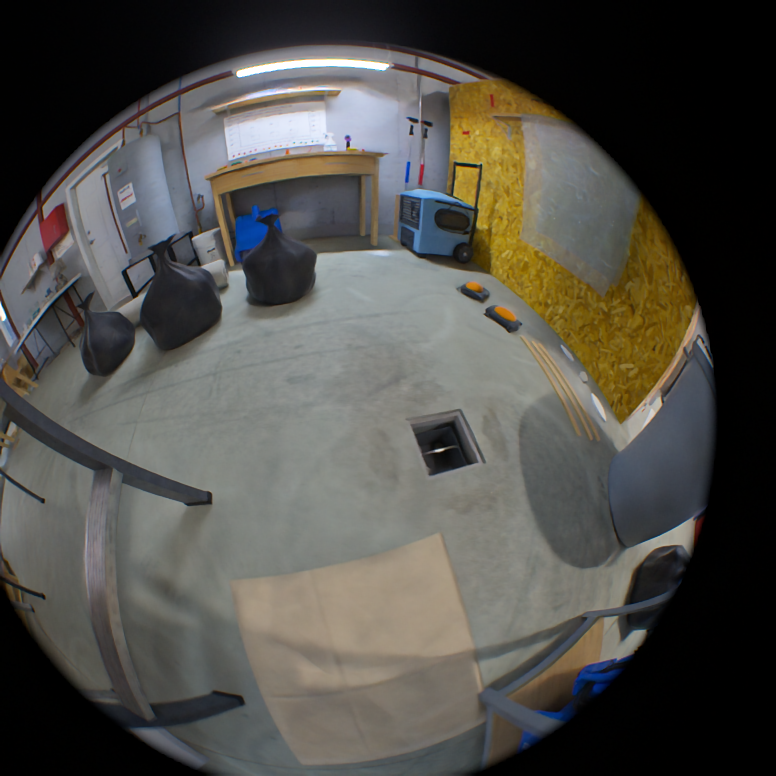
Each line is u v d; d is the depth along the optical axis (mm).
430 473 723
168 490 436
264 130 826
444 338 908
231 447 655
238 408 735
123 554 439
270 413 718
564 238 629
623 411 586
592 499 466
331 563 478
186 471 610
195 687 233
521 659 246
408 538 502
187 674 257
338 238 1890
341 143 1091
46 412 842
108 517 254
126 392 829
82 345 716
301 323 987
